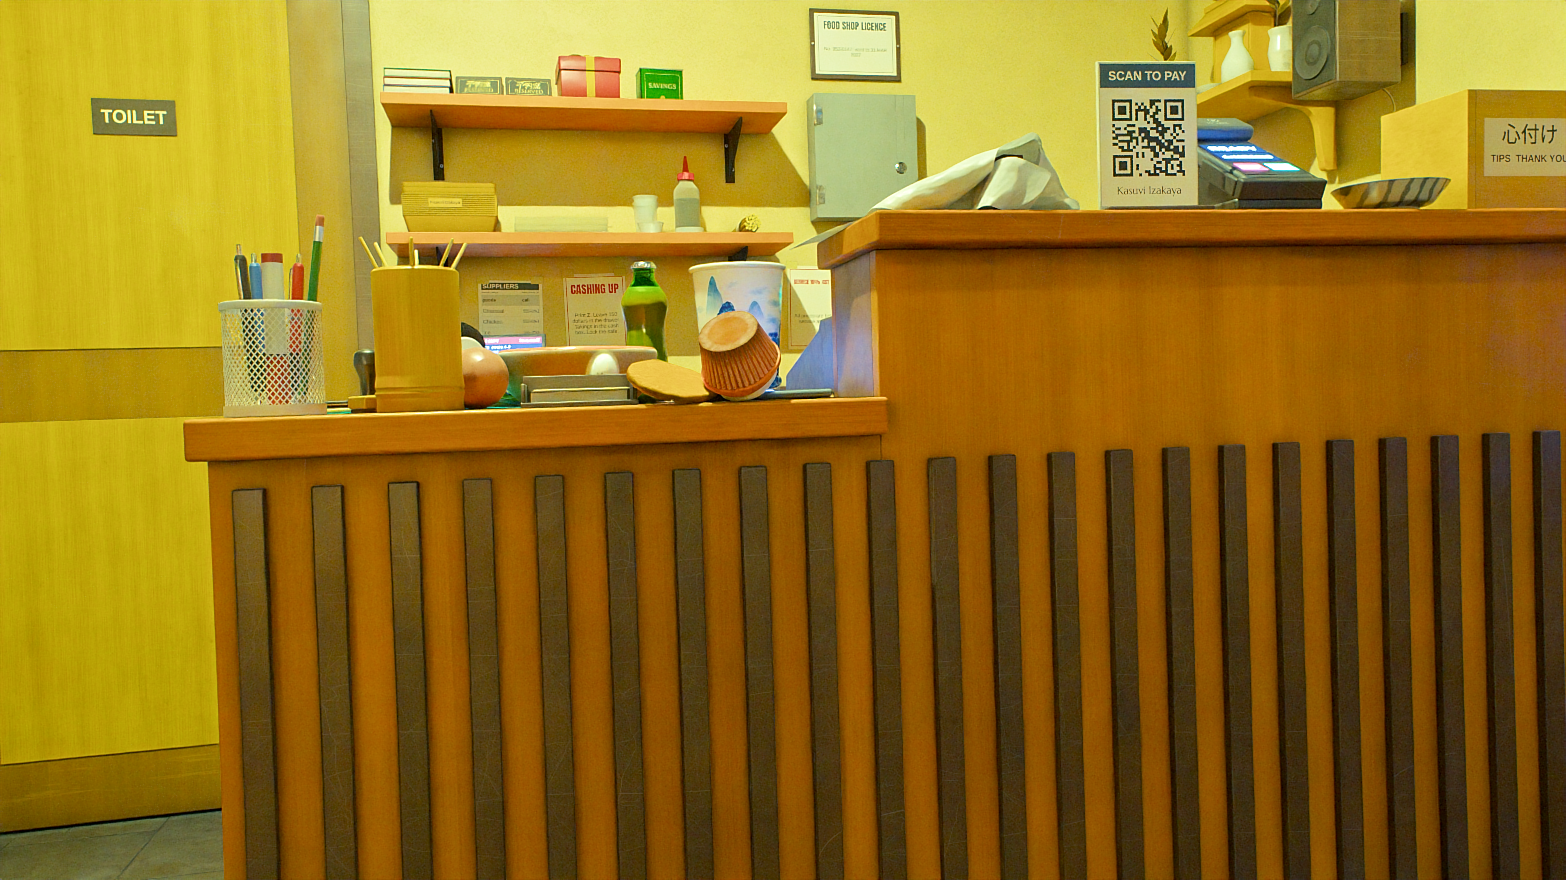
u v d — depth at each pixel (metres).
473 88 2.586
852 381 1.205
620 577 1.055
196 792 2.748
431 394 1.022
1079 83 3.096
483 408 1.142
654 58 2.856
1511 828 1.263
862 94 2.889
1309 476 1.217
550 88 2.625
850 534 1.113
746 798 1.097
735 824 1.095
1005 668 1.137
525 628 1.050
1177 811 1.180
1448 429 1.251
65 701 2.682
